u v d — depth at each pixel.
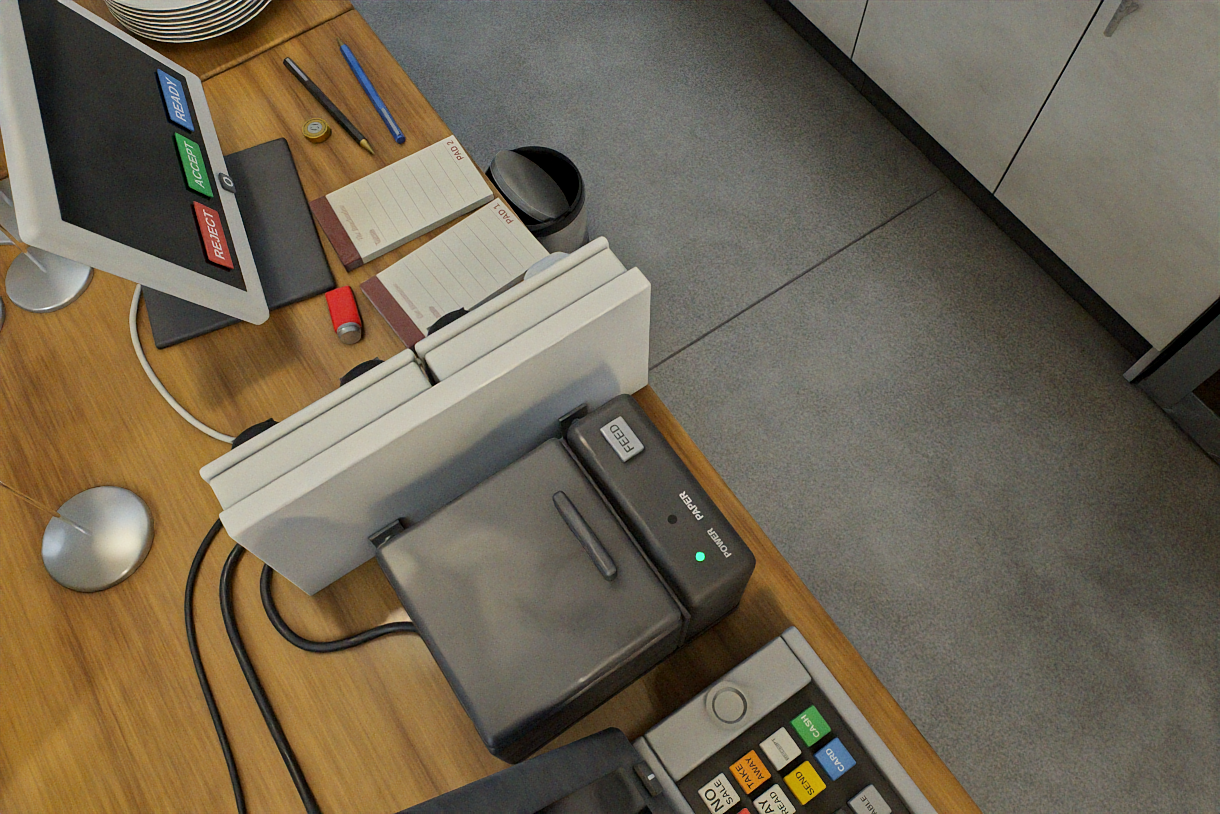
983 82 1.628
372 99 0.860
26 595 0.684
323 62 0.889
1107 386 1.743
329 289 0.781
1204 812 1.445
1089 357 1.768
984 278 1.844
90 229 0.591
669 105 2.038
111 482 0.718
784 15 2.120
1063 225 1.648
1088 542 1.623
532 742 0.579
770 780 0.590
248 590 0.682
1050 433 1.707
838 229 1.898
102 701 0.652
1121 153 1.462
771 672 0.606
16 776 0.633
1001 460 1.688
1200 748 1.483
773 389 1.754
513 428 0.656
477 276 0.777
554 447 0.585
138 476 0.720
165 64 0.771
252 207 0.812
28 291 0.782
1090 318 1.802
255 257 0.790
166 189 0.680
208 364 0.759
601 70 2.083
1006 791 1.463
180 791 0.627
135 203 0.642
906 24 1.712
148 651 0.665
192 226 0.683
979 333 1.794
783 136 1.997
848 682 0.647
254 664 0.660
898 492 1.667
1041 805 1.454
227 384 0.751
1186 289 1.496
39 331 0.774
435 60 2.104
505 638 0.537
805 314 1.819
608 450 0.583
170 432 0.735
